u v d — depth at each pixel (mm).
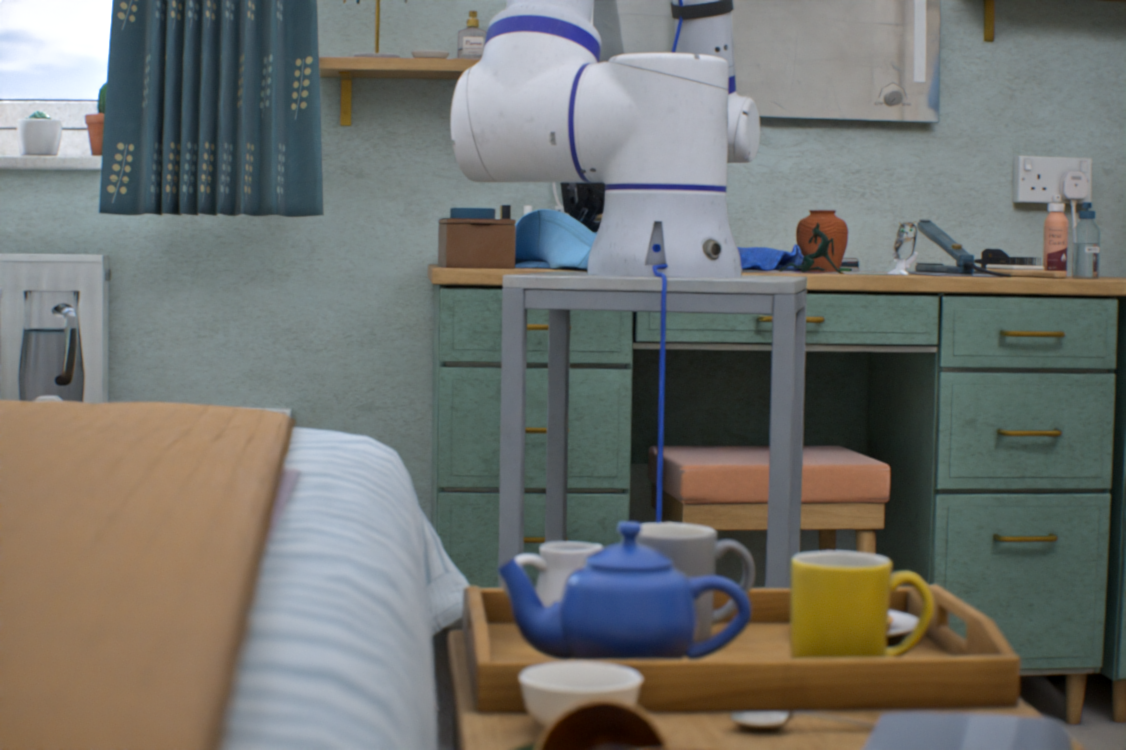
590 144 2442
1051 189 3527
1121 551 3132
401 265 3479
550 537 2692
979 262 3472
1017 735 1218
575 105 2441
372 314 3480
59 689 668
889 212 3541
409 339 3488
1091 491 3122
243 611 875
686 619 1475
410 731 862
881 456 3437
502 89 2484
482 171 2527
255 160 3287
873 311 3057
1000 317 3073
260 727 735
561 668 1398
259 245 3457
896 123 3532
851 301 3054
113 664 717
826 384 3524
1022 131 3551
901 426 3301
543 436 3028
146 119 3236
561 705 1323
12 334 3334
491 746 1324
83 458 1366
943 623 1640
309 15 3271
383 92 3458
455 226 3011
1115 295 3085
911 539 3221
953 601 1599
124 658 731
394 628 1049
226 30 3230
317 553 1158
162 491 1204
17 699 644
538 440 3028
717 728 1383
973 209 3553
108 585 876
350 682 837
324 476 1501
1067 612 3111
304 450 1693
